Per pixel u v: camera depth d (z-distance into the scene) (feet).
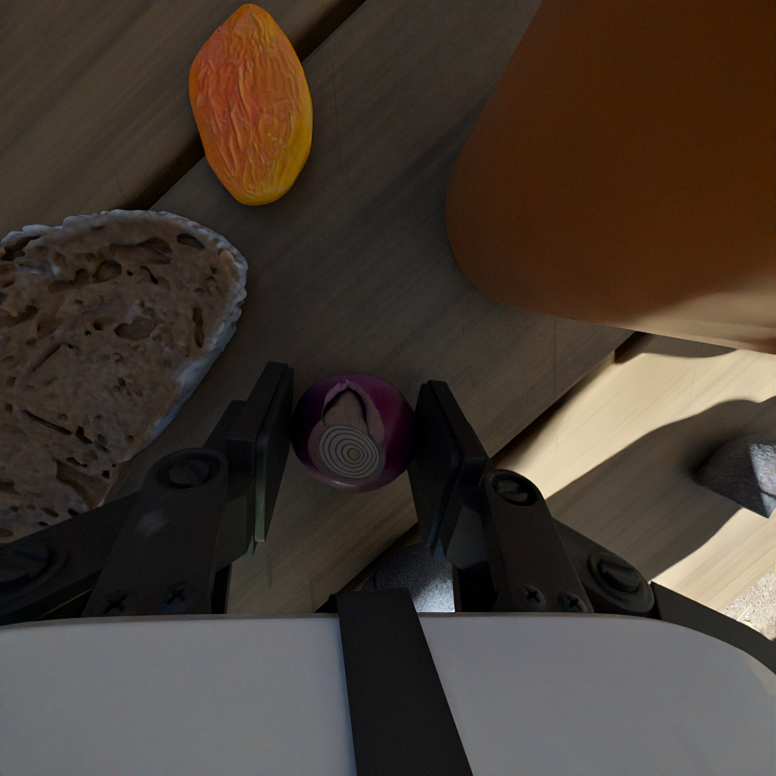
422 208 0.349
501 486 0.231
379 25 0.311
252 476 0.222
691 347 0.426
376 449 0.274
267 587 0.416
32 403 0.299
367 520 0.415
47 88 0.289
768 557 0.521
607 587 0.192
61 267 0.283
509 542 0.187
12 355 0.294
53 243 0.272
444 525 0.263
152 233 0.277
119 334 0.302
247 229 0.331
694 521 0.486
